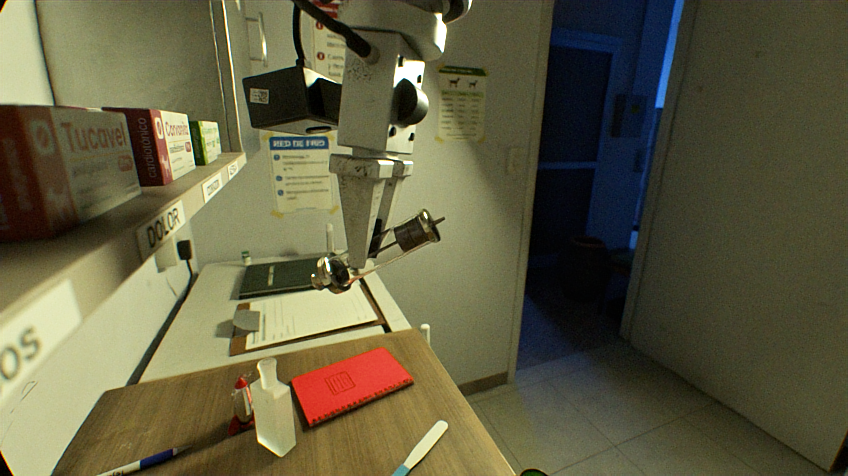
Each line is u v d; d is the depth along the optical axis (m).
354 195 0.224
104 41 0.510
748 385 1.663
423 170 1.386
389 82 0.205
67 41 0.495
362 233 0.235
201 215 1.127
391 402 0.554
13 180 0.114
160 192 0.212
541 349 2.197
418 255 1.478
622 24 3.164
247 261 1.123
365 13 0.197
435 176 1.413
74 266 0.102
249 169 1.146
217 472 0.436
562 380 1.924
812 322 1.434
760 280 1.584
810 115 1.389
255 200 1.178
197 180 0.262
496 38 1.358
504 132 1.482
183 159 0.290
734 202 1.652
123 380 0.630
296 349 0.713
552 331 2.399
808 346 1.452
